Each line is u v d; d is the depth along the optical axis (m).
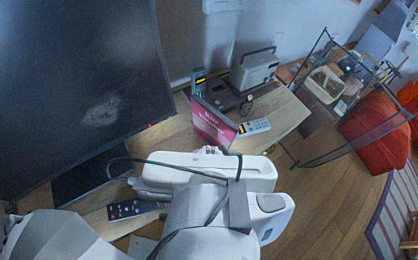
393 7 0.653
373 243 0.640
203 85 0.460
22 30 0.075
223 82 0.566
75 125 0.244
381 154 0.804
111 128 0.320
